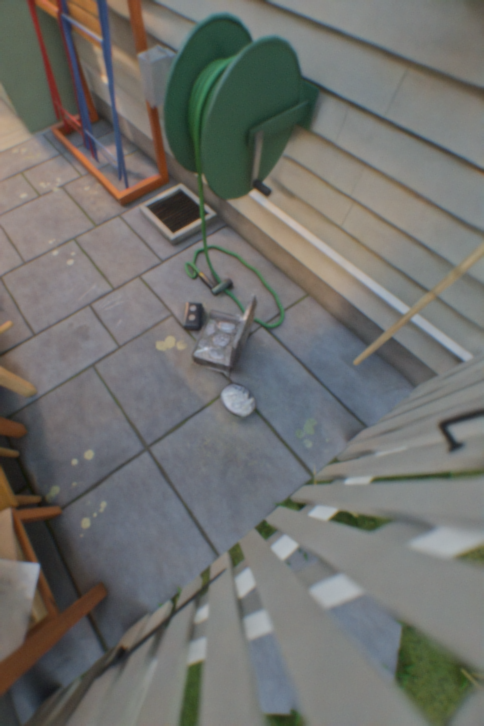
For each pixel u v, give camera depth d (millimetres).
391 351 1121
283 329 1252
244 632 391
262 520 967
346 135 803
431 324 925
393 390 1121
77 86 1454
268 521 836
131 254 1470
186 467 1046
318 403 1114
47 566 944
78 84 1446
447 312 866
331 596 374
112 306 1347
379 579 275
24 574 673
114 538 967
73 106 1974
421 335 963
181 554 938
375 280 999
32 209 1645
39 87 1807
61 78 1836
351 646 228
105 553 951
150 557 939
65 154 1838
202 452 1064
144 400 1156
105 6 1050
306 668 241
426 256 821
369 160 790
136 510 997
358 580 297
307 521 579
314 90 779
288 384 1151
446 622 191
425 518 323
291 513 723
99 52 1566
